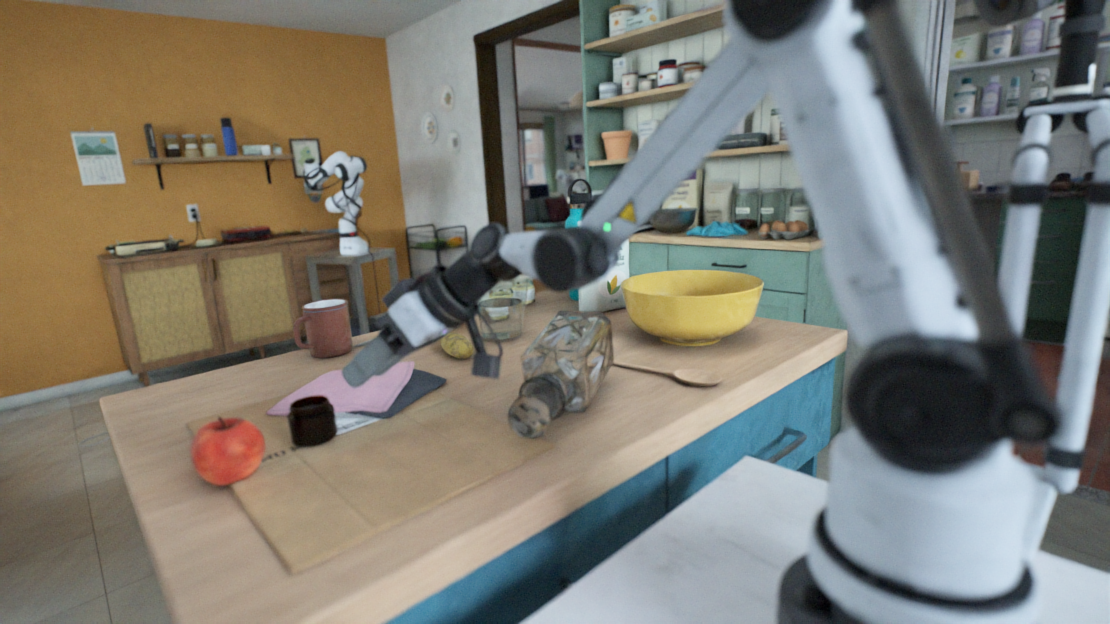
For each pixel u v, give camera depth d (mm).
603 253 501
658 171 453
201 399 877
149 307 3574
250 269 3925
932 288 316
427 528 511
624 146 2876
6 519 2285
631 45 2803
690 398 755
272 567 472
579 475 587
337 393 814
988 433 290
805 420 961
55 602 1786
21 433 3154
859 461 351
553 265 505
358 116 4728
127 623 1675
